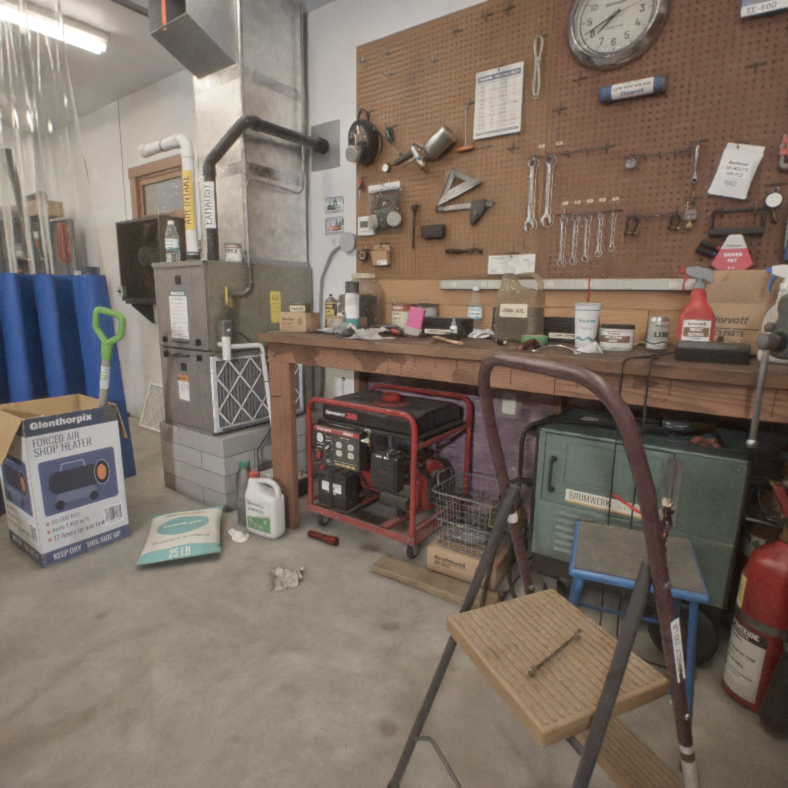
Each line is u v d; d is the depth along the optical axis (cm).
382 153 258.8
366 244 273.9
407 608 180.5
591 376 64.6
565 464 168.4
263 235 269.0
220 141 239.4
